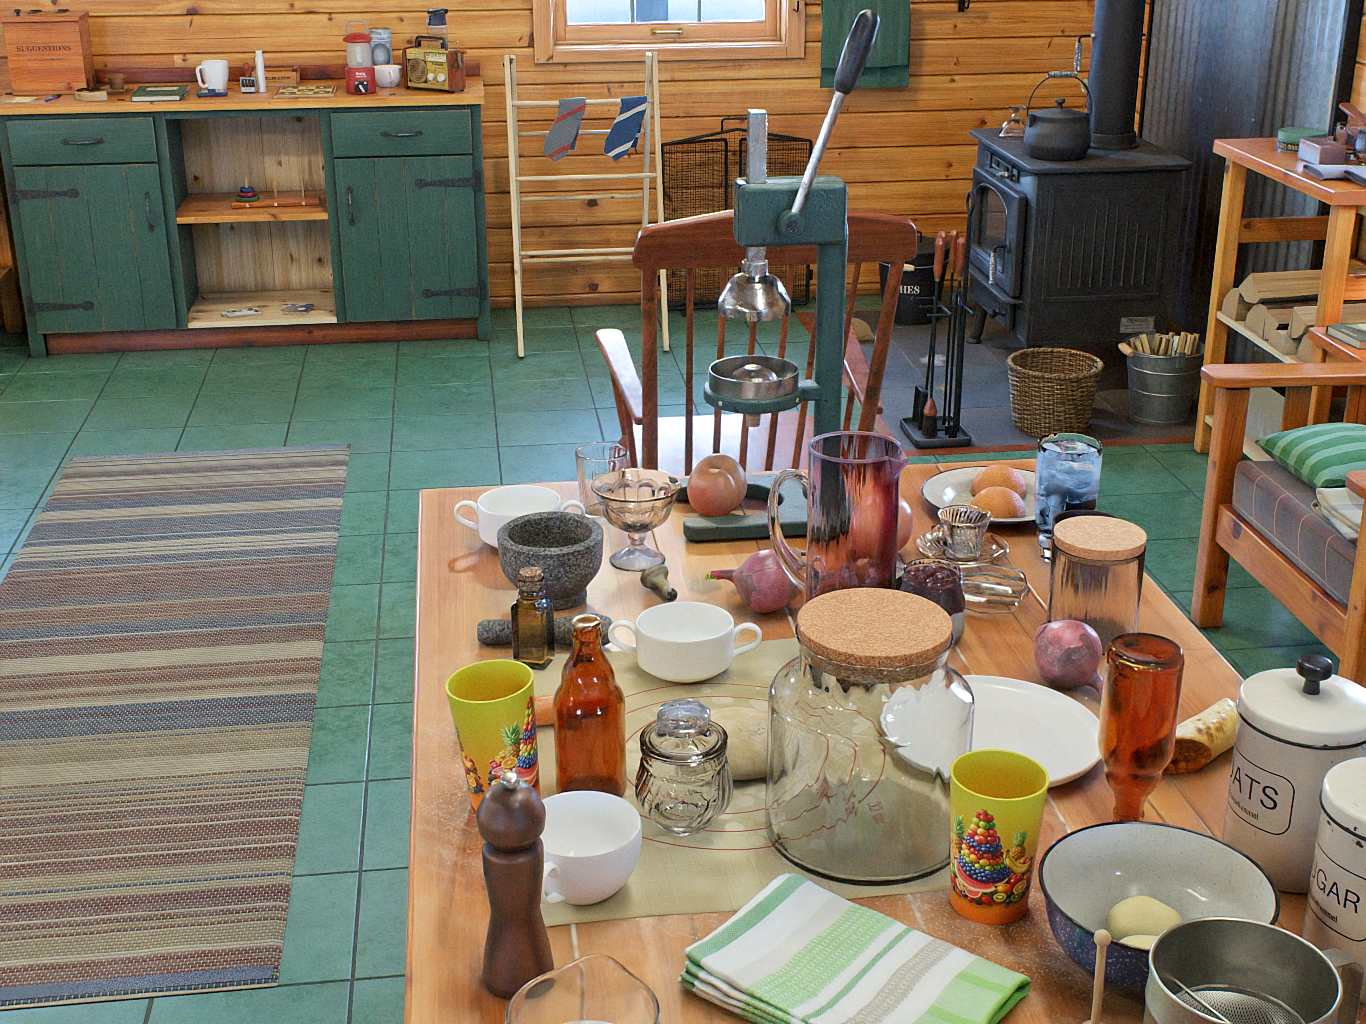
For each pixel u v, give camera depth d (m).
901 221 3.214
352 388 5.719
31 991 2.812
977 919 1.464
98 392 5.682
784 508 2.262
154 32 6.091
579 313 6.545
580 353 6.075
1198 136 5.887
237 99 5.791
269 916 2.998
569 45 6.354
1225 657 3.905
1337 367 3.875
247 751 3.519
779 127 6.499
